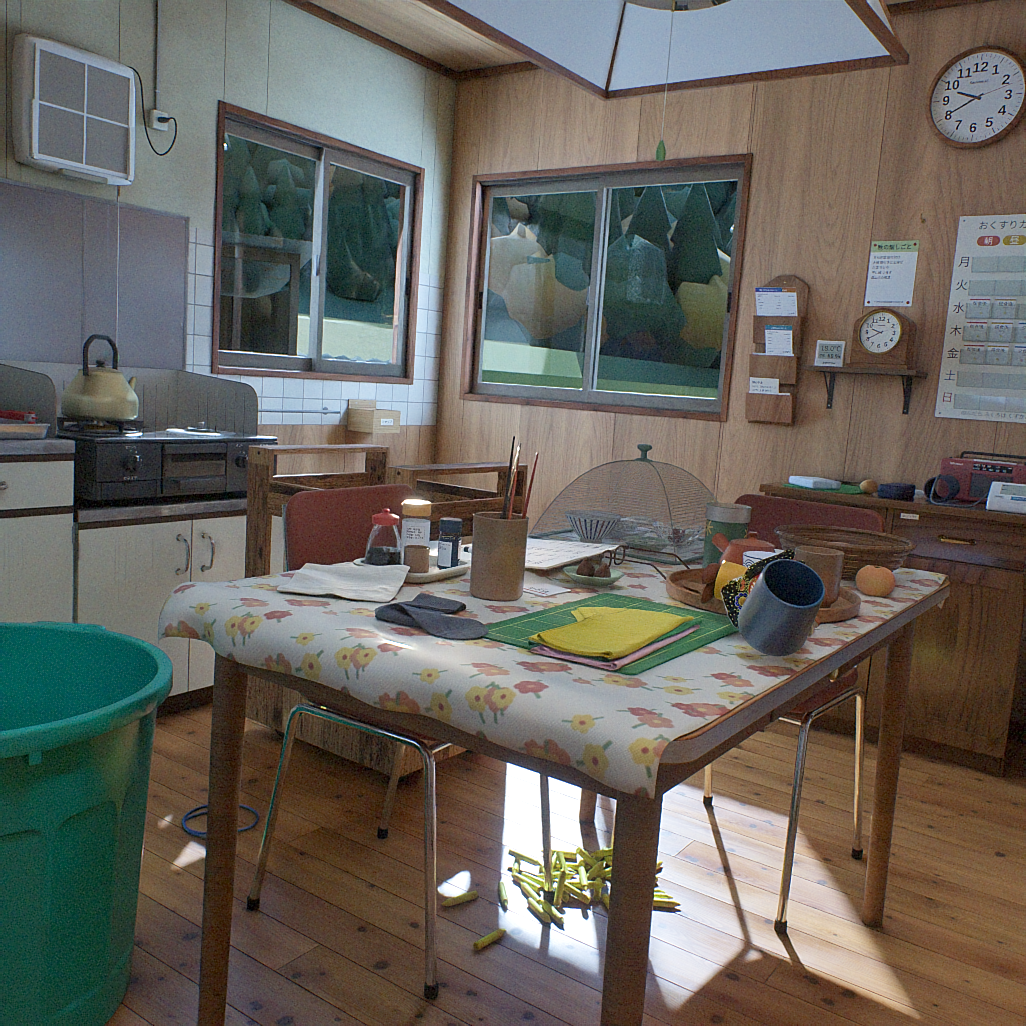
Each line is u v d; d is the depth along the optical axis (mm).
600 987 1682
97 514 2488
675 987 1697
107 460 2485
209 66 3204
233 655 1221
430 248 4201
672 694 1040
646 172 3732
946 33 3081
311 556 1770
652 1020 1604
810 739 2992
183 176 3181
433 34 3718
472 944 1784
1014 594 2723
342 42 3649
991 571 2753
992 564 2765
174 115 3125
